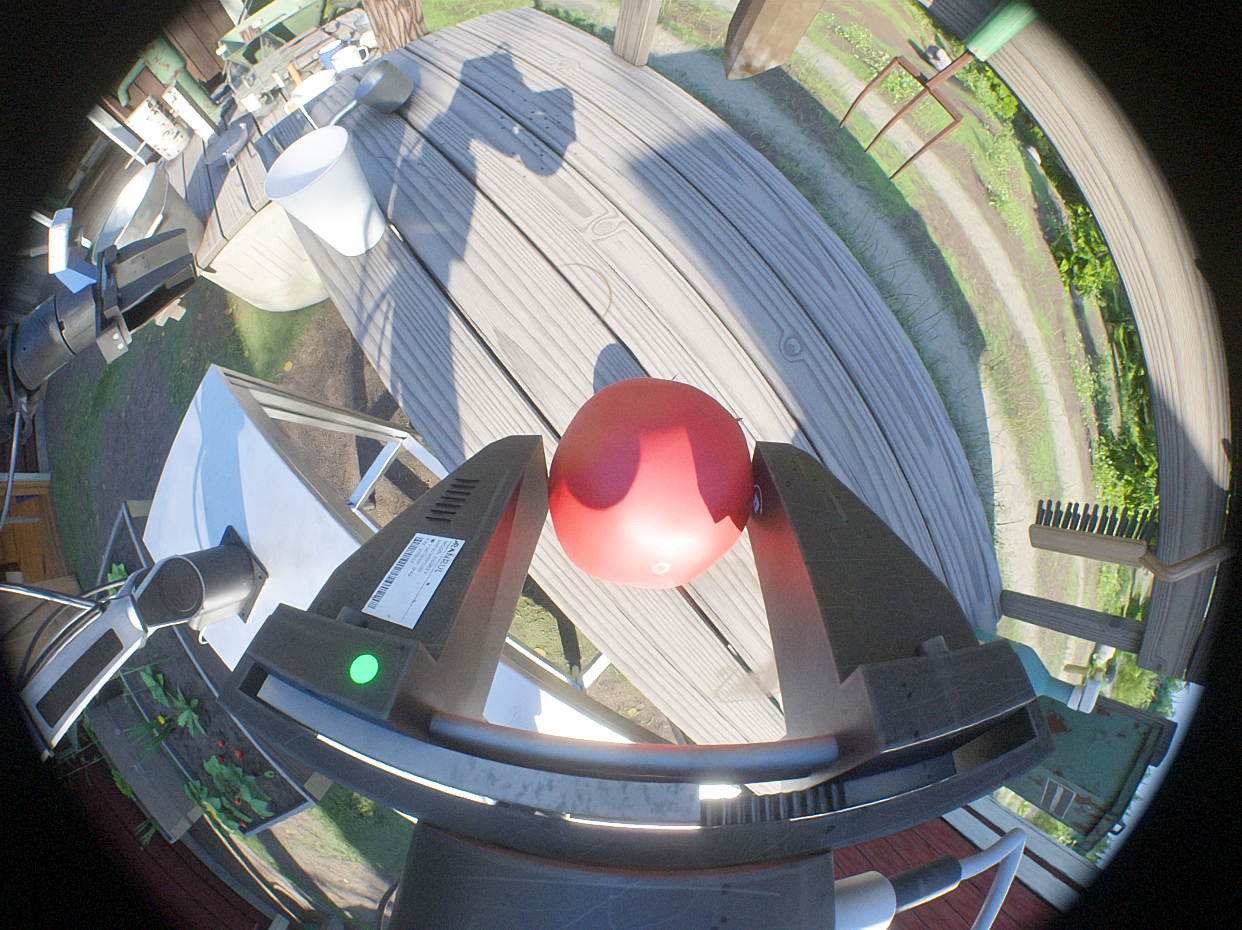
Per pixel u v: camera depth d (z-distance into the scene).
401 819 1.054
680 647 0.345
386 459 0.948
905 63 0.110
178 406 0.940
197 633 0.668
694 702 0.348
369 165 0.304
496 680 0.339
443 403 0.320
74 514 0.749
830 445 0.365
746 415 0.353
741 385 0.353
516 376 0.329
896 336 0.382
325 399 1.051
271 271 0.760
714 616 0.349
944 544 0.392
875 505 0.373
